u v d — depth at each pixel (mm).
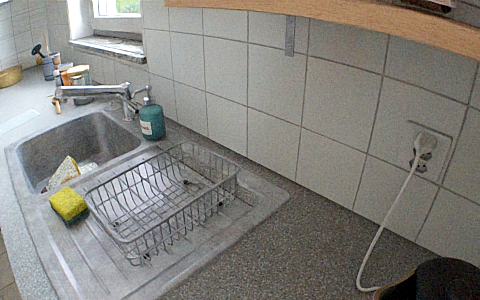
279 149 686
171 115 958
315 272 480
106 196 644
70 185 665
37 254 478
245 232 556
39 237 512
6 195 617
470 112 365
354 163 559
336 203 628
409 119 447
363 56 460
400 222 531
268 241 542
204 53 729
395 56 421
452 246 461
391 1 384
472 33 178
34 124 970
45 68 1406
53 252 485
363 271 476
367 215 583
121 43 1177
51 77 1443
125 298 424
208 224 583
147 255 502
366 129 513
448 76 371
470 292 170
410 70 413
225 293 447
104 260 492
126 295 435
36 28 1769
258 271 484
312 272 480
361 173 556
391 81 443
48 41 1895
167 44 822
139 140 864
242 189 669
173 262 501
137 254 509
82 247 513
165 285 451
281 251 521
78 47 1339
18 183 659
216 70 724
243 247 529
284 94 612
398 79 433
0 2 1240
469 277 202
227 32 647
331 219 588
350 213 601
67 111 1056
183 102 880
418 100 423
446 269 215
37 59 1816
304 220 587
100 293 432
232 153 794
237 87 698
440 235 474
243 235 550
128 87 898
